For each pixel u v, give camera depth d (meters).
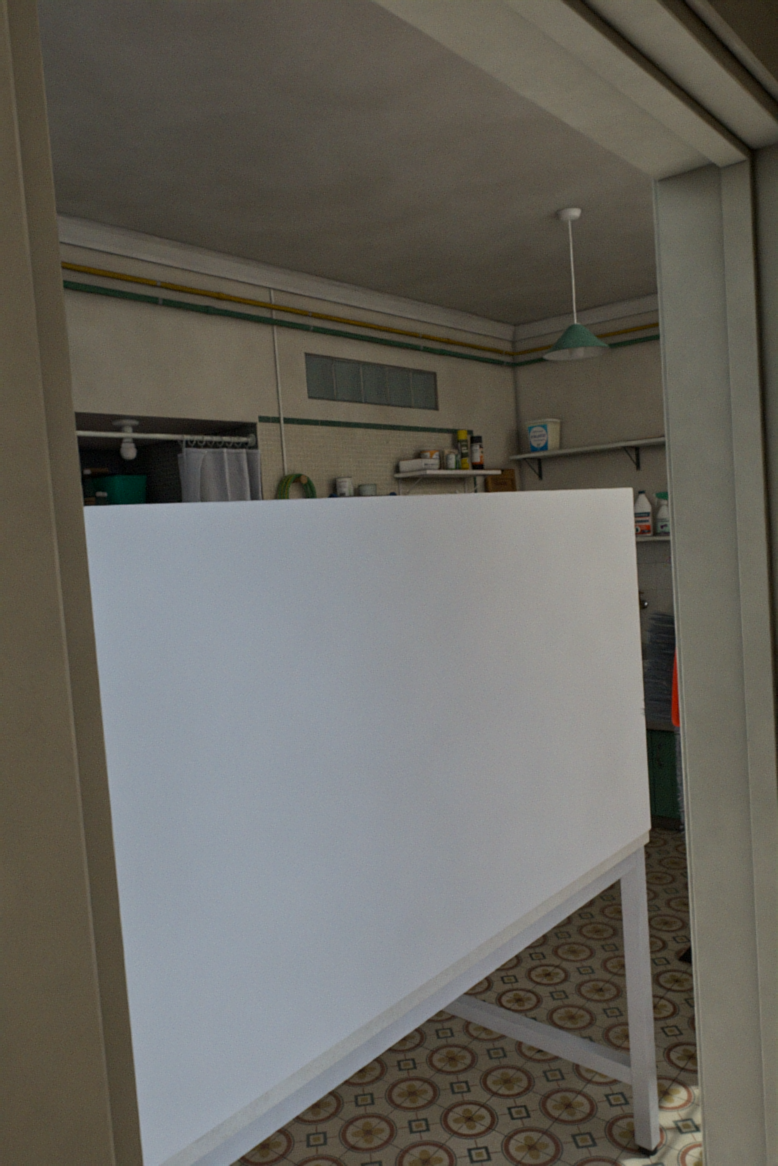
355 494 4.251
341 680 1.420
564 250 3.850
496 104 2.446
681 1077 2.575
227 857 1.246
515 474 5.381
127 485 4.052
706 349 1.044
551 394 5.244
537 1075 2.631
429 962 1.577
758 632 1.024
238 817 1.262
